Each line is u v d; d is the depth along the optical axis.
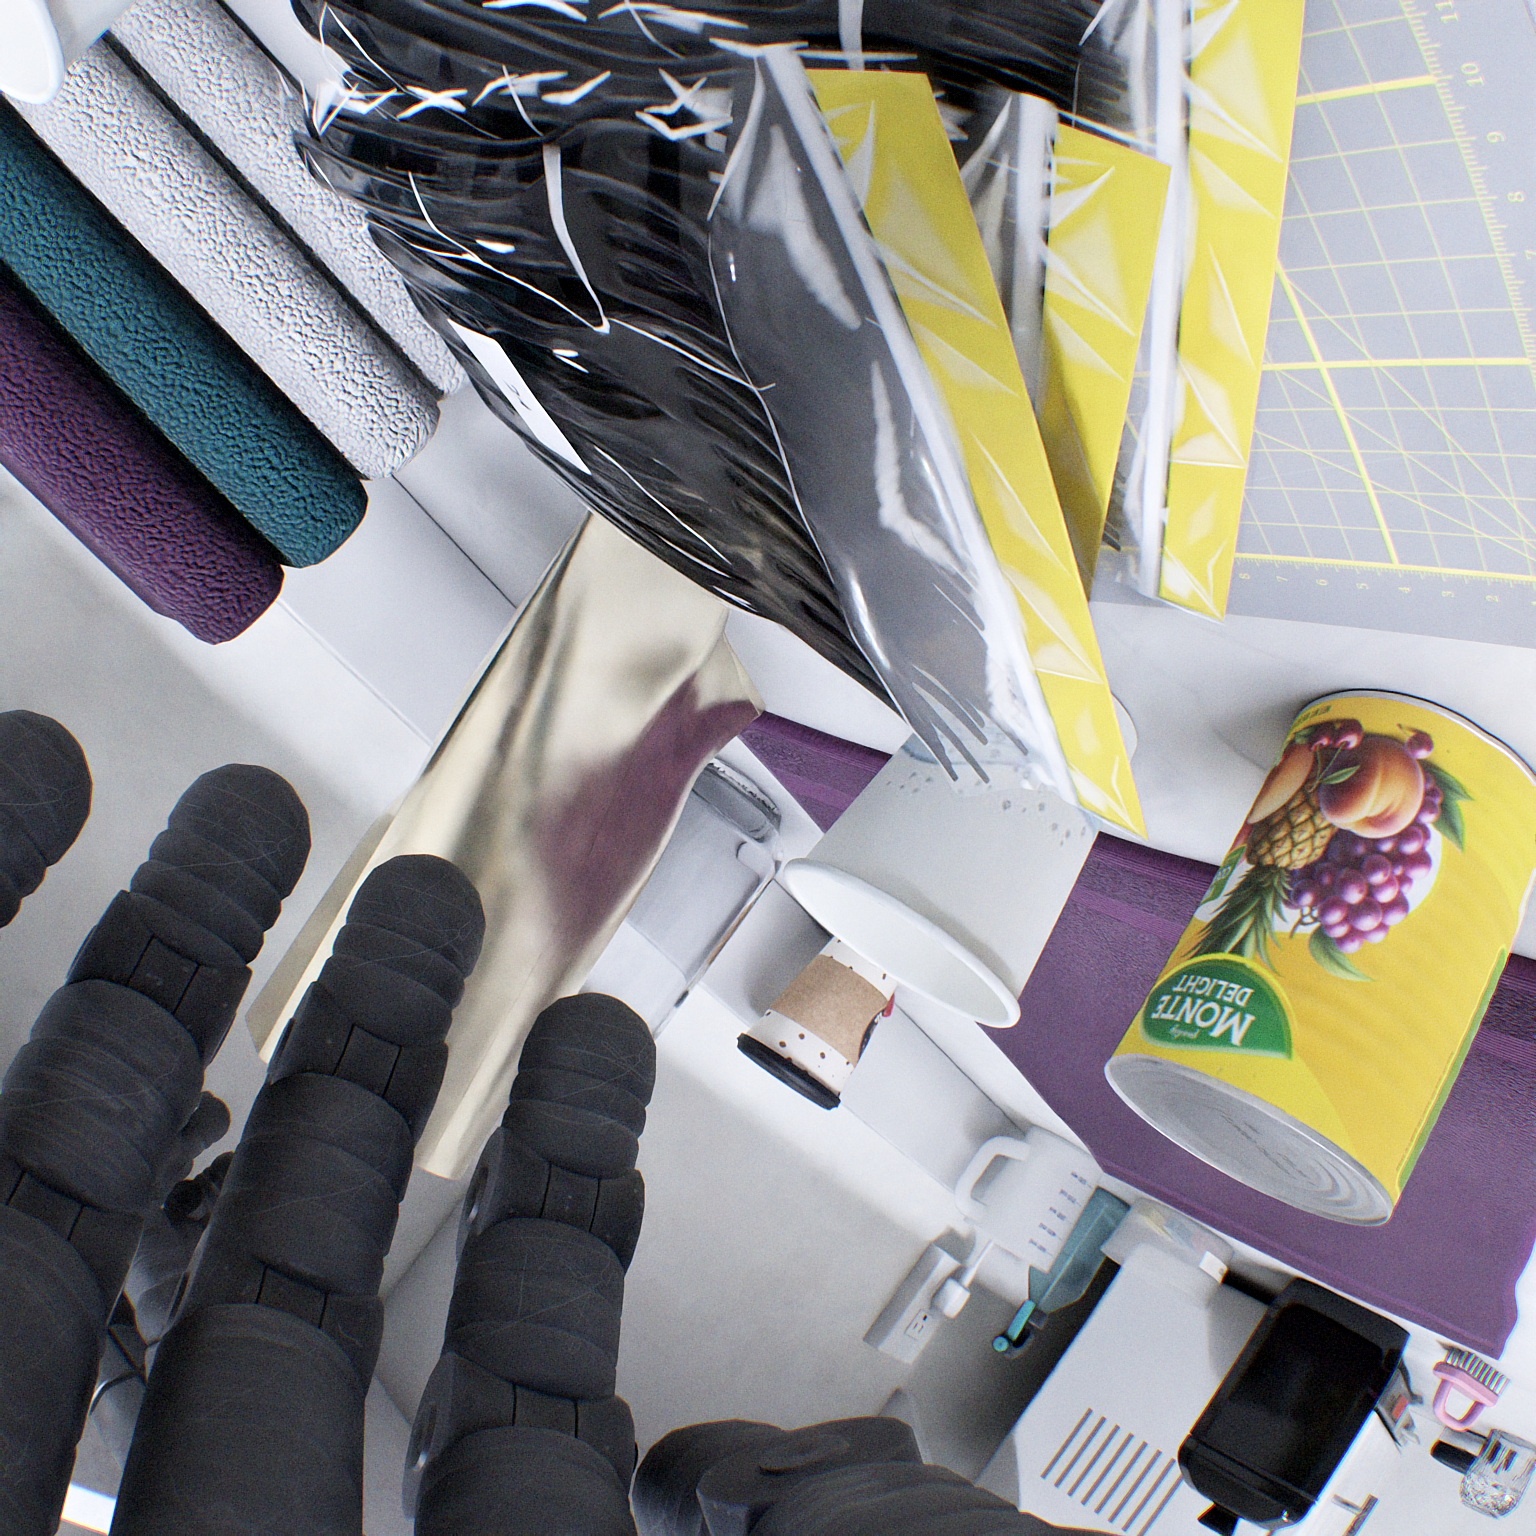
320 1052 0.100
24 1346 0.056
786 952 0.849
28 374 0.283
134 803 0.564
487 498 0.537
